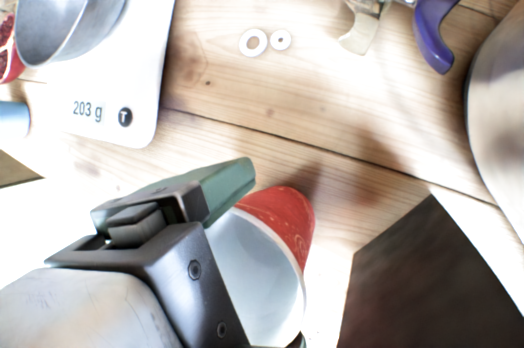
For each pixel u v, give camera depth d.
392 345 0.089
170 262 0.056
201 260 0.065
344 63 0.189
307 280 0.228
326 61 0.193
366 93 0.188
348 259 0.213
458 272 0.093
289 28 0.196
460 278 0.089
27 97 0.328
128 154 0.269
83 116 0.258
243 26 0.208
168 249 0.057
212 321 0.064
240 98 0.220
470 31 0.152
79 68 0.251
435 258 0.115
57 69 0.265
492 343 0.054
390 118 0.185
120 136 0.244
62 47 0.170
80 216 0.906
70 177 0.312
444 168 0.178
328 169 0.207
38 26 0.215
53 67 0.267
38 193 0.713
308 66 0.198
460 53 0.158
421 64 0.170
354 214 0.206
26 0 0.195
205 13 0.216
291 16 0.194
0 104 0.284
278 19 0.198
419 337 0.081
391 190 0.194
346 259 0.214
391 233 0.184
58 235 0.825
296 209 0.171
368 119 0.191
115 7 0.188
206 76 0.226
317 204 0.214
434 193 0.183
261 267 0.201
